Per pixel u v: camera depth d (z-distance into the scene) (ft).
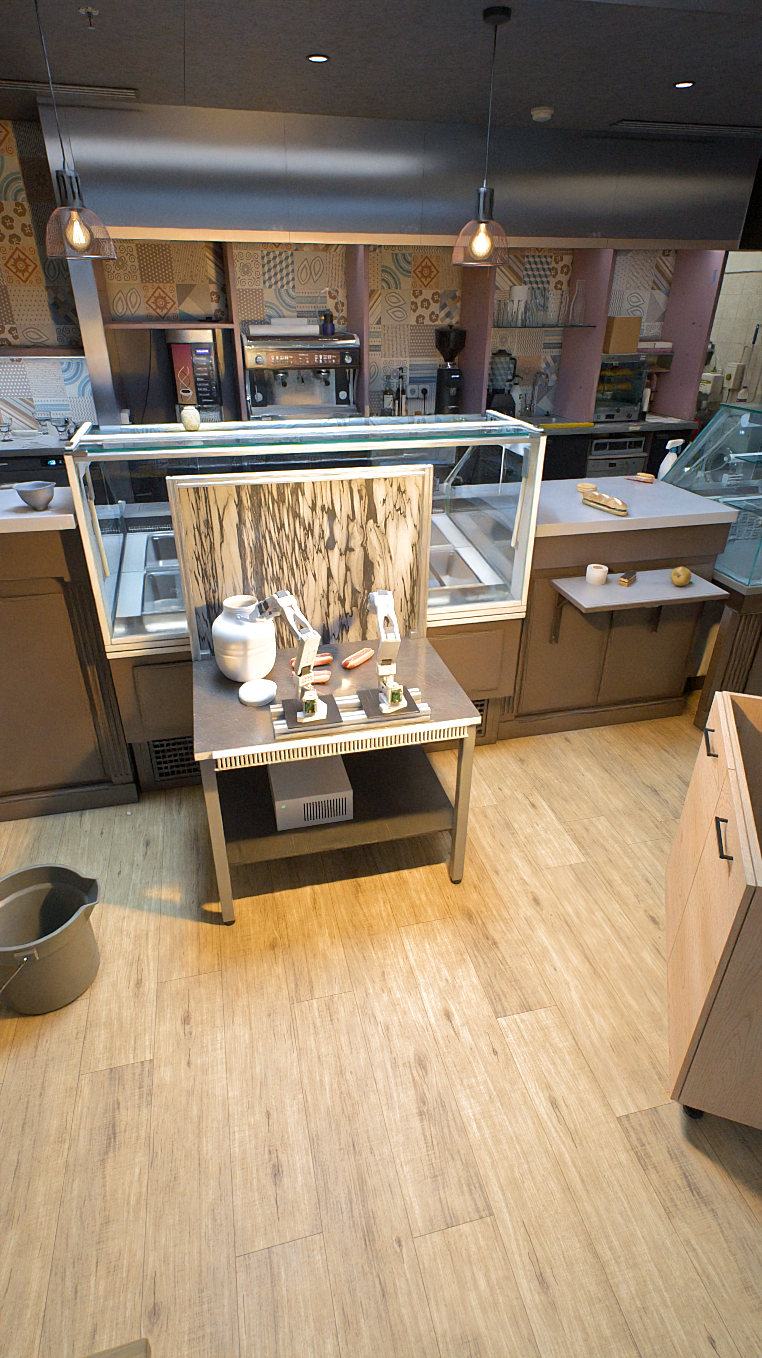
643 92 10.262
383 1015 6.519
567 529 9.021
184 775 9.447
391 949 7.176
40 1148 5.512
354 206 12.249
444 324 15.307
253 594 7.742
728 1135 5.614
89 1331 4.556
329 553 7.722
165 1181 5.306
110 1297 4.705
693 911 5.831
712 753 5.933
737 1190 5.274
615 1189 5.271
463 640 8.965
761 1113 5.260
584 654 10.232
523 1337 4.532
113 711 8.584
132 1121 5.687
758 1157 5.475
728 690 10.568
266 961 7.043
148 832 8.733
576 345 15.531
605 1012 6.559
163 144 11.229
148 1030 6.384
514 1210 5.146
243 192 11.777
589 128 12.408
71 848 8.479
